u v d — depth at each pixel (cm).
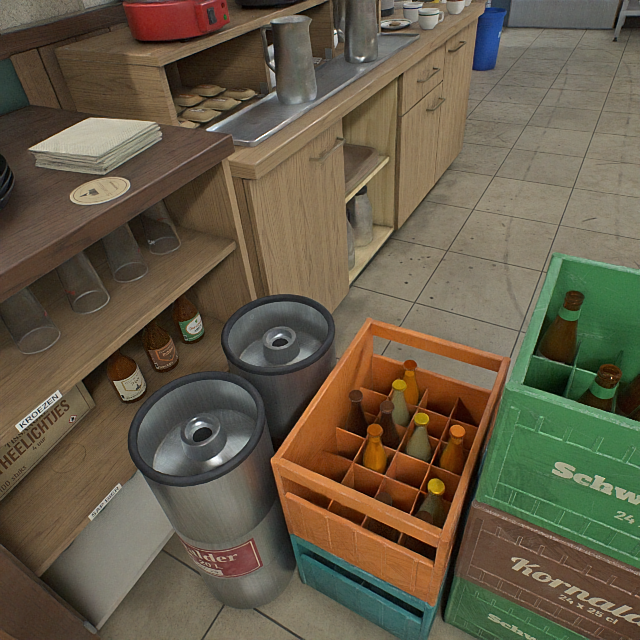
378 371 115.1
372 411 114.6
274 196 122.2
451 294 193.6
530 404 55.7
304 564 107.0
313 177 136.5
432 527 71.0
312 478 78.5
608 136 294.8
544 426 57.0
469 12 211.7
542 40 473.6
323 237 152.2
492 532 75.3
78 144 87.6
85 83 121.8
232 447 88.6
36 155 88.8
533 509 67.4
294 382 95.3
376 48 160.8
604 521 61.9
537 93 361.6
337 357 172.2
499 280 198.0
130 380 110.2
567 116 323.5
